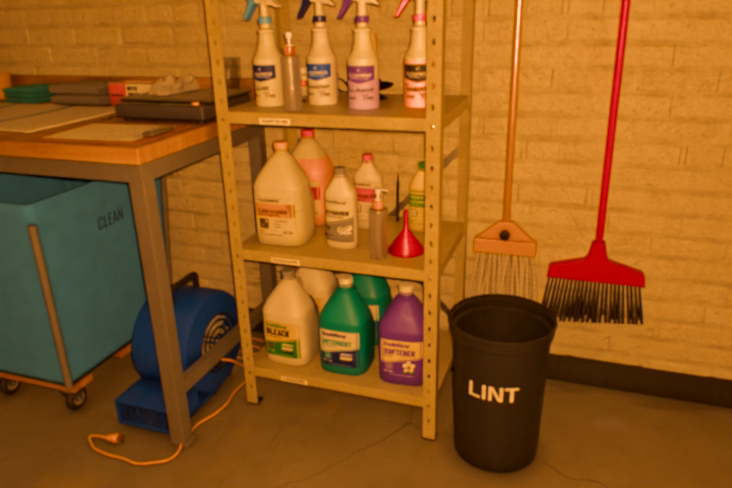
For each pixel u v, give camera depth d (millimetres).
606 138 1732
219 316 2097
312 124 1613
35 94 2195
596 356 2030
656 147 1755
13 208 1675
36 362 1910
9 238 1735
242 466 1748
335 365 1908
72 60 2320
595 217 1878
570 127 1813
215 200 2326
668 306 1898
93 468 1755
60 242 1792
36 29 2332
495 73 1831
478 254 1955
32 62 2389
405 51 1899
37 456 1809
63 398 2076
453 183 1991
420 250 1746
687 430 1845
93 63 2296
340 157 2095
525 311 1753
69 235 1820
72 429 1921
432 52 1446
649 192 1805
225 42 2089
